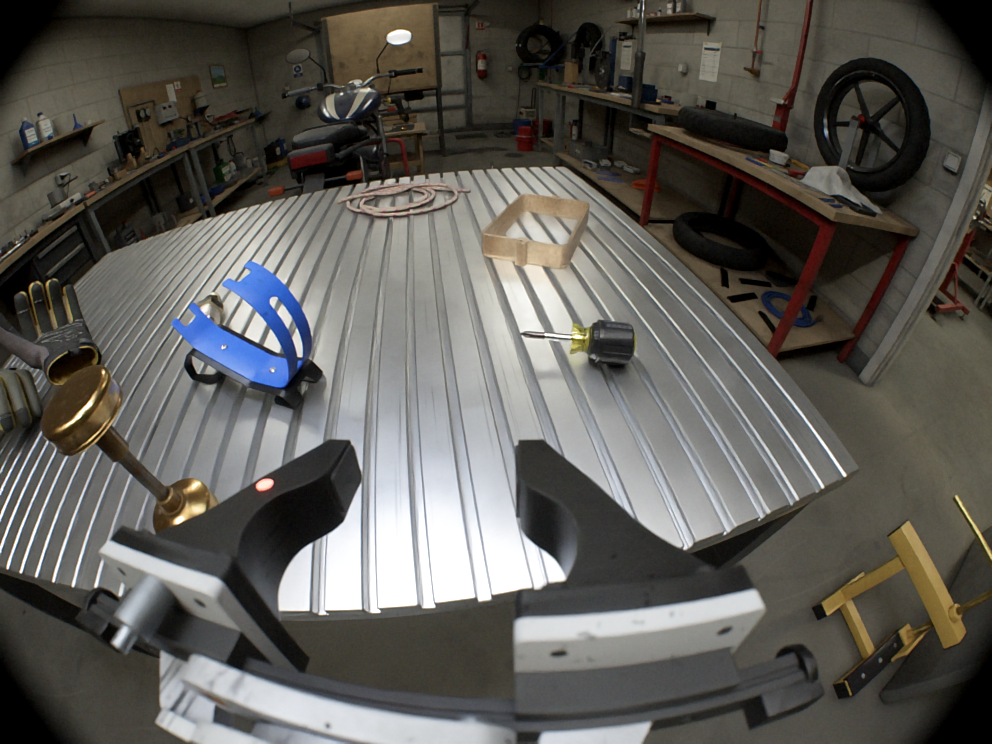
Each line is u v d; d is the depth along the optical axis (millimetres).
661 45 2324
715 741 563
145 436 287
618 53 2962
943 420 1174
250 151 4594
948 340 1679
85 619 51
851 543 874
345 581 211
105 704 492
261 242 606
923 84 665
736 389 323
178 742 498
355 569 217
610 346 326
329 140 1051
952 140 649
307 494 103
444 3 4221
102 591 61
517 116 5736
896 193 1019
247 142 4465
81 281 619
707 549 426
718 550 402
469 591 209
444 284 458
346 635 810
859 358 1424
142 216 2428
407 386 339
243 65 3954
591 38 3103
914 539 537
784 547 917
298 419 323
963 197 687
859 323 1362
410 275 501
